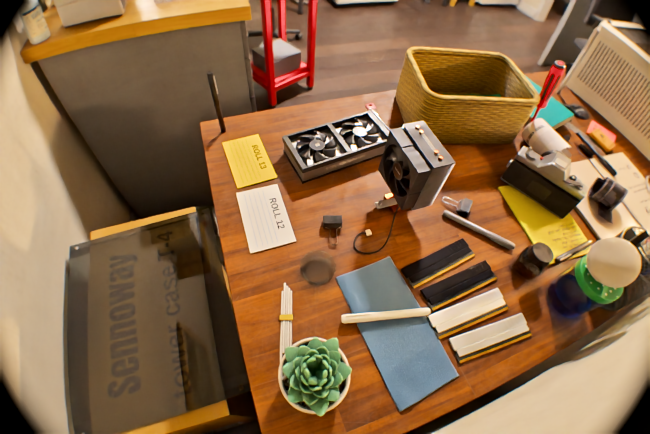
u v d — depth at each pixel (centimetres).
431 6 296.5
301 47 230.9
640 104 70.3
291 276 48.9
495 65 72.8
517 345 44.7
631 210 60.6
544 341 45.1
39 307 58.2
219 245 118.7
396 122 71.7
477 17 291.7
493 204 59.8
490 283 50.3
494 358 43.5
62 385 57.6
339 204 57.4
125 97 87.4
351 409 39.0
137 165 108.1
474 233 55.7
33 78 71.6
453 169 64.4
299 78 186.9
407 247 53.2
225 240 51.8
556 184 55.1
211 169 60.2
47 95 78.5
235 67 92.7
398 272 50.2
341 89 203.3
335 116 71.5
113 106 88.1
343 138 63.4
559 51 238.2
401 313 45.3
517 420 26.5
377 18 269.0
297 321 45.1
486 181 63.1
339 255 51.5
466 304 47.4
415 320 46.0
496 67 73.1
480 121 63.7
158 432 53.4
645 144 72.3
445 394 40.5
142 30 73.8
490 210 58.9
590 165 67.4
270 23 147.8
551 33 291.9
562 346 44.7
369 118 66.6
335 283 48.7
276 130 67.6
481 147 68.9
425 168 44.4
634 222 58.6
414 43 246.8
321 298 47.2
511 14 307.9
